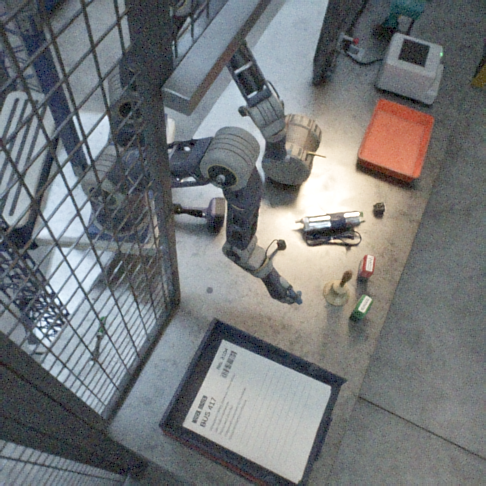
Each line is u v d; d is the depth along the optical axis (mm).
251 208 1059
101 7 3382
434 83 1879
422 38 2078
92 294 1468
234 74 1118
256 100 1156
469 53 2059
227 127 984
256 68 1121
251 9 779
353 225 1600
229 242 1221
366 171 1746
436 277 2644
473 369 2431
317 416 1152
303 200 1672
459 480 2198
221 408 1144
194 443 1061
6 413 677
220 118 1804
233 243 1204
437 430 2288
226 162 940
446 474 2206
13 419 710
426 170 1767
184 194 1647
